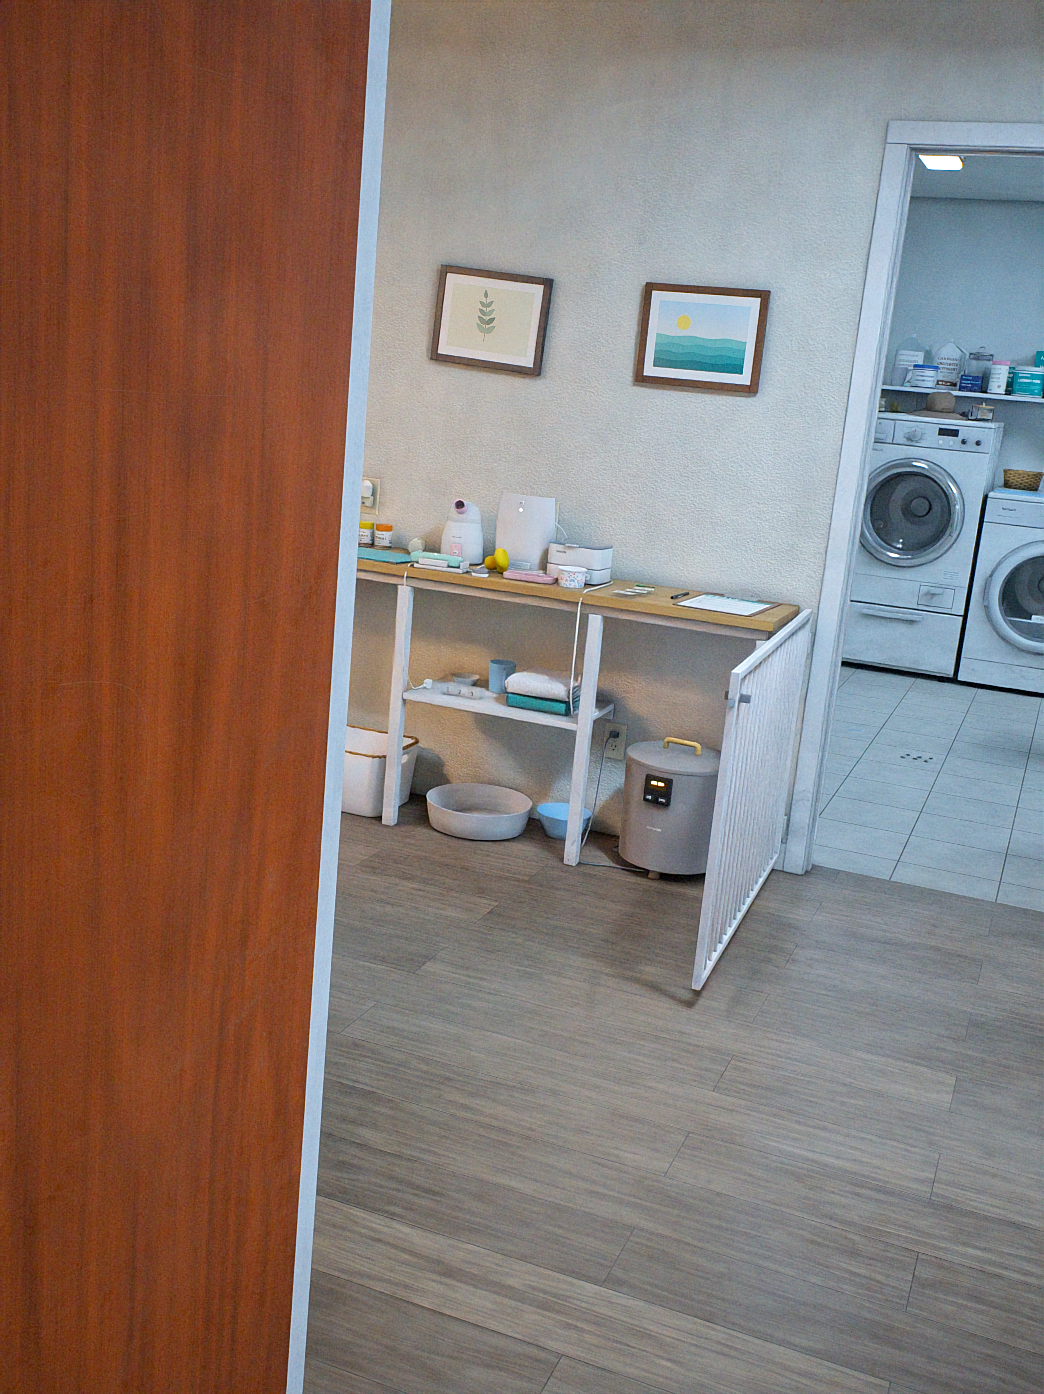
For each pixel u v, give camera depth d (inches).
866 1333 88.78
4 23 38.33
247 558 52.85
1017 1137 114.02
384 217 174.31
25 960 45.49
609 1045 122.78
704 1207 100.35
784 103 155.19
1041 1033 133.22
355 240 55.89
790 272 158.10
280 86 49.81
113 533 45.76
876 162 152.88
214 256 48.05
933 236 307.64
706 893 128.57
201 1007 55.31
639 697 173.52
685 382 163.57
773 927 152.71
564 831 173.45
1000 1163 109.91
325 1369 81.35
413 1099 111.04
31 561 42.61
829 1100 116.96
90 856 47.53
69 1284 50.70
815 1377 84.46
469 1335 85.18
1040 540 279.39
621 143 162.30
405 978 132.11
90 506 44.55
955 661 290.19
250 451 51.86
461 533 170.85
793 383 160.13
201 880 53.77
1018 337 305.13
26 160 39.80
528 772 180.77
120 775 48.22
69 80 40.78
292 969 61.32
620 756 175.60
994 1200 104.79
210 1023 56.10
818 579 163.05
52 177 40.79
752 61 155.62
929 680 292.95
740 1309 89.86
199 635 50.94
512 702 167.25
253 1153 61.03
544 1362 83.51
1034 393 292.79
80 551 44.49
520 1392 80.95
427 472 178.35
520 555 169.26
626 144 162.11
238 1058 58.52
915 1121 114.94
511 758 181.29
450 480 177.41
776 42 154.39
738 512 165.00
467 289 171.28
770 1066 121.76
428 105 169.75
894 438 285.60
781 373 160.41
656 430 166.77
